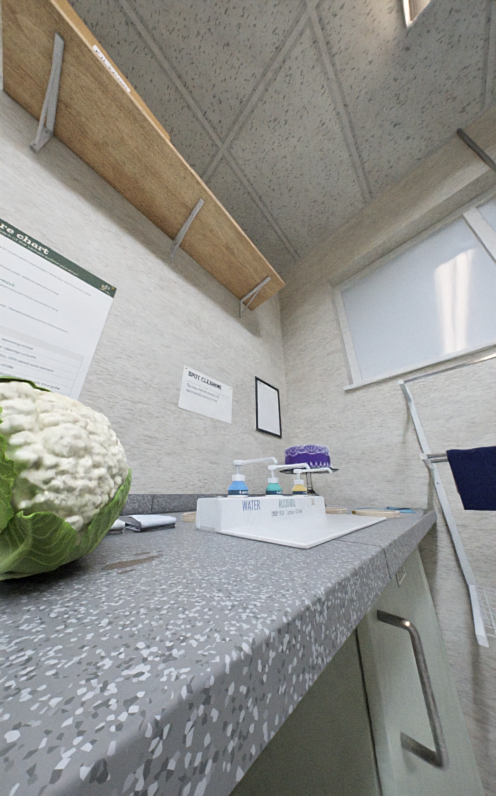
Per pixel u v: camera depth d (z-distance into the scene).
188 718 0.066
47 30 0.604
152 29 0.976
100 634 0.095
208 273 1.267
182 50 1.023
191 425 0.887
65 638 0.092
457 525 0.816
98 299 0.739
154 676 0.073
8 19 0.589
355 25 0.968
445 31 0.981
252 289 1.369
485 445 0.826
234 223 1.038
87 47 0.627
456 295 1.145
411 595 0.419
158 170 0.865
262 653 0.092
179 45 1.011
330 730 0.251
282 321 1.868
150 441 0.743
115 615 0.109
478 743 0.658
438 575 0.813
